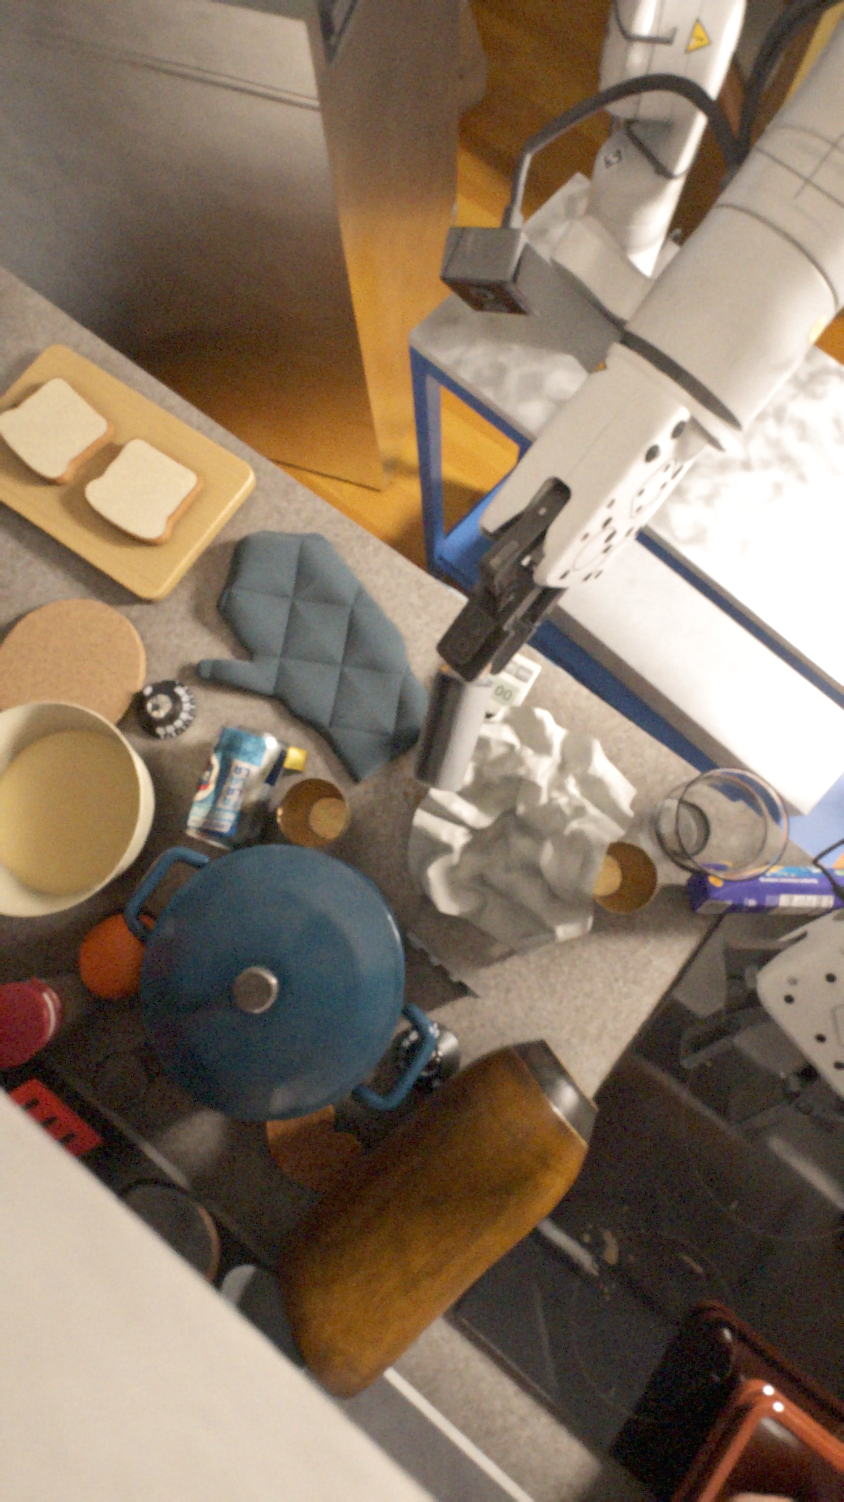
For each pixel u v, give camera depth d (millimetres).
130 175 979
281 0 724
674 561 782
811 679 766
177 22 757
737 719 1231
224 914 500
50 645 649
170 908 512
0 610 667
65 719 578
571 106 1871
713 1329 545
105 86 859
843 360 1722
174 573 656
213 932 497
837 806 1301
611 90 282
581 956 603
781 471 774
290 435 1534
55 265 1222
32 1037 500
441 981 600
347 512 1658
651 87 276
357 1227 448
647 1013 594
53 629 652
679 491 771
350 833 624
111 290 1238
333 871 515
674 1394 538
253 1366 71
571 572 314
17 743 585
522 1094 471
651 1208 561
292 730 642
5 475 675
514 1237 453
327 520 680
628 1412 536
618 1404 537
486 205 1817
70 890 573
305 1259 448
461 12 1639
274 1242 564
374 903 511
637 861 571
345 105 858
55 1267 66
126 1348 63
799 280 239
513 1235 451
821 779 1210
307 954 491
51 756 593
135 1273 71
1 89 907
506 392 796
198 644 658
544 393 795
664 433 263
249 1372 70
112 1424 57
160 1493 55
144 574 655
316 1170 559
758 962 388
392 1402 524
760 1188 563
